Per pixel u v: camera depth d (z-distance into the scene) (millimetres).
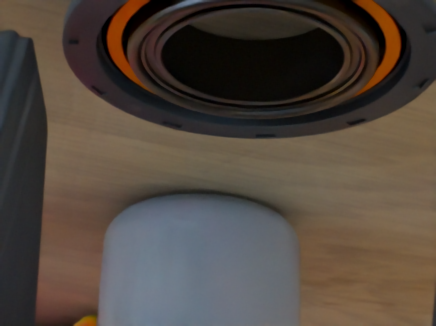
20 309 79
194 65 94
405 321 205
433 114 112
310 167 128
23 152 75
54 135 122
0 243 71
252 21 94
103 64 90
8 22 96
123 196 141
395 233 152
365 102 95
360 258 165
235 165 129
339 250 161
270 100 94
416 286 180
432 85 105
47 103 113
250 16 94
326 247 160
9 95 70
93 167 131
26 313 81
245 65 96
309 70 93
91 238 160
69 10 81
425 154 123
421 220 146
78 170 132
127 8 81
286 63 95
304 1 77
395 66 90
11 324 77
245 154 125
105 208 146
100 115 116
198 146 123
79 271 179
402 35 87
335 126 99
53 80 108
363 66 87
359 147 122
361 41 83
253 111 96
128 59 87
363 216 145
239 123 100
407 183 132
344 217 146
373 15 81
